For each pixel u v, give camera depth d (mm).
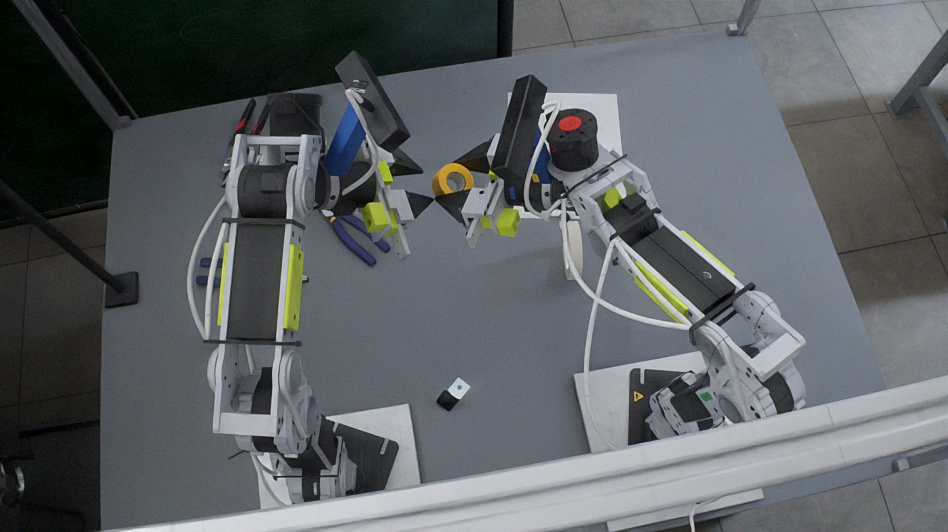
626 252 786
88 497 1859
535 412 1133
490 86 1389
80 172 1855
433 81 1395
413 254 1245
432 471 1097
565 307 1204
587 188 802
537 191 874
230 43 1555
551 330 1188
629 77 1396
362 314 1202
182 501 1077
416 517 205
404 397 1144
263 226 692
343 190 811
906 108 2377
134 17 1419
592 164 825
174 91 1656
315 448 816
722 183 1298
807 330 1183
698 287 739
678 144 1333
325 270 1235
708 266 753
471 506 206
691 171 1309
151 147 1343
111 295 1206
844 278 1221
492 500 207
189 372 1162
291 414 697
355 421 1115
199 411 1136
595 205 780
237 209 693
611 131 1344
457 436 1119
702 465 210
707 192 1291
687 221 1267
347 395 1146
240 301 678
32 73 1486
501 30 1698
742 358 679
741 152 1326
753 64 1411
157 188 1305
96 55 1489
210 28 1500
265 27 1535
